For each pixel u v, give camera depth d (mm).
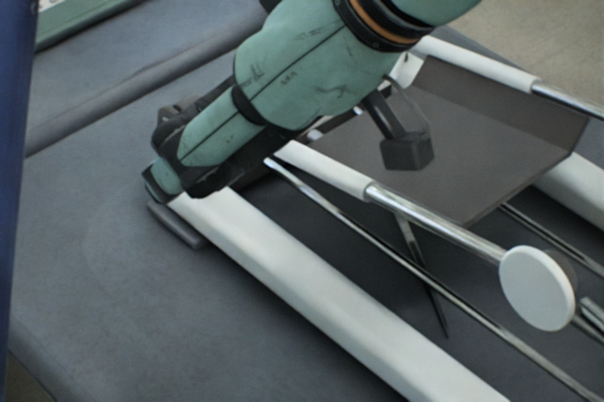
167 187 766
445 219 1005
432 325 1143
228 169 764
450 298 1117
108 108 1423
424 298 1168
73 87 1427
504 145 1134
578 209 1214
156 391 1095
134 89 1440
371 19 663
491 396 1012
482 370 1102
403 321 1083
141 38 1496
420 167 704
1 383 365
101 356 1126
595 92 2418
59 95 1416
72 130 1399
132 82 1440
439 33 1489
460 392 1017
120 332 1147
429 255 1210
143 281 1195
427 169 1120
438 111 1198
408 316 1152
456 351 1119
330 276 1119
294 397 1086
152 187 781
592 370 1097
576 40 2550
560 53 2516
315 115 699
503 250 958
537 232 1178
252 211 1185
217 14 1529
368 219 1250
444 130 1169
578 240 1221
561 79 2451
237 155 771
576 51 2521
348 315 1084
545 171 1096
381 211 1258
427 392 1026
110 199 1283
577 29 2579
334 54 677
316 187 1287
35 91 1423
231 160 771
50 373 1126
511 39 2555
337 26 675
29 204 1280
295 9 692
